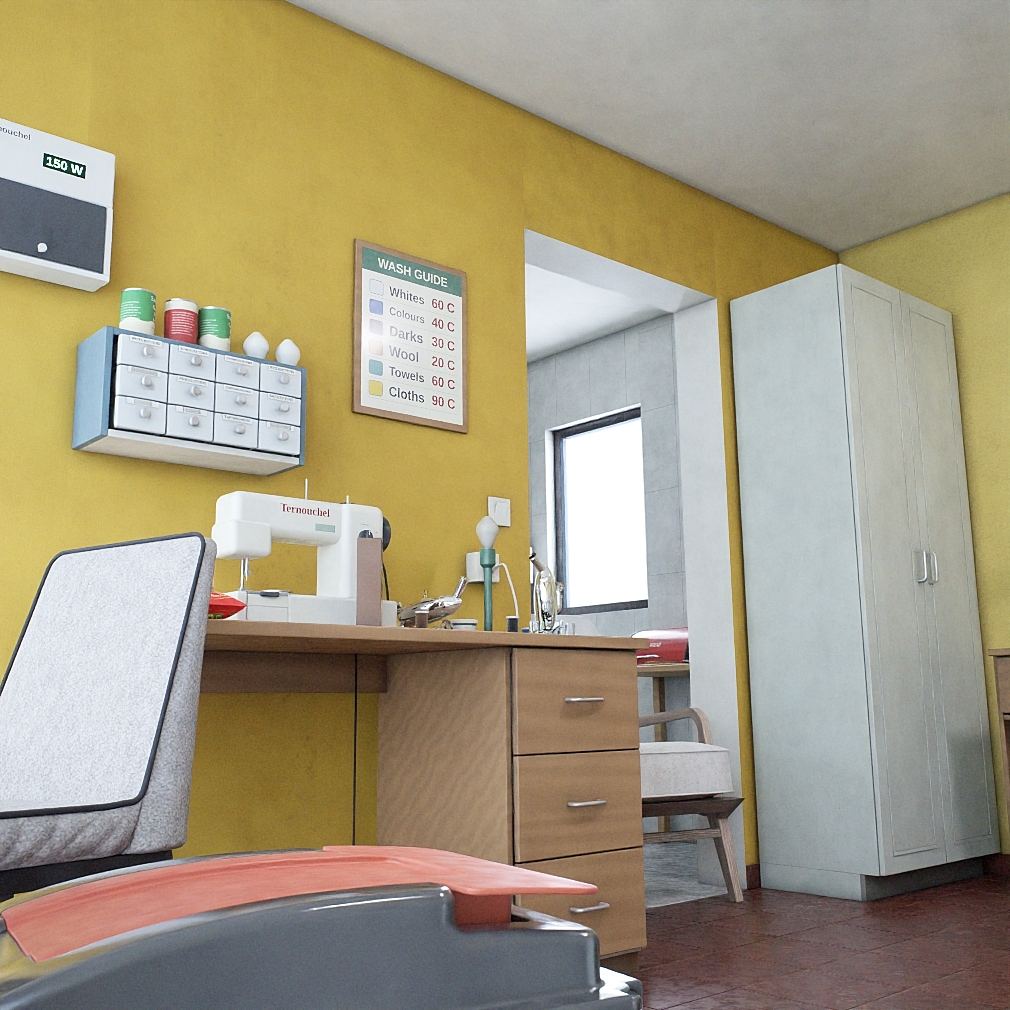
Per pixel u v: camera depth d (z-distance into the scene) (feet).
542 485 19.205
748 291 13.587
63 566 5.954
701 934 9.611
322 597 7.558
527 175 11.278
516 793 7.654
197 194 8.735
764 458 12.591
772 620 12.268
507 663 7.825
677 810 10.918
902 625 11.856
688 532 13.062
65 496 7.701
